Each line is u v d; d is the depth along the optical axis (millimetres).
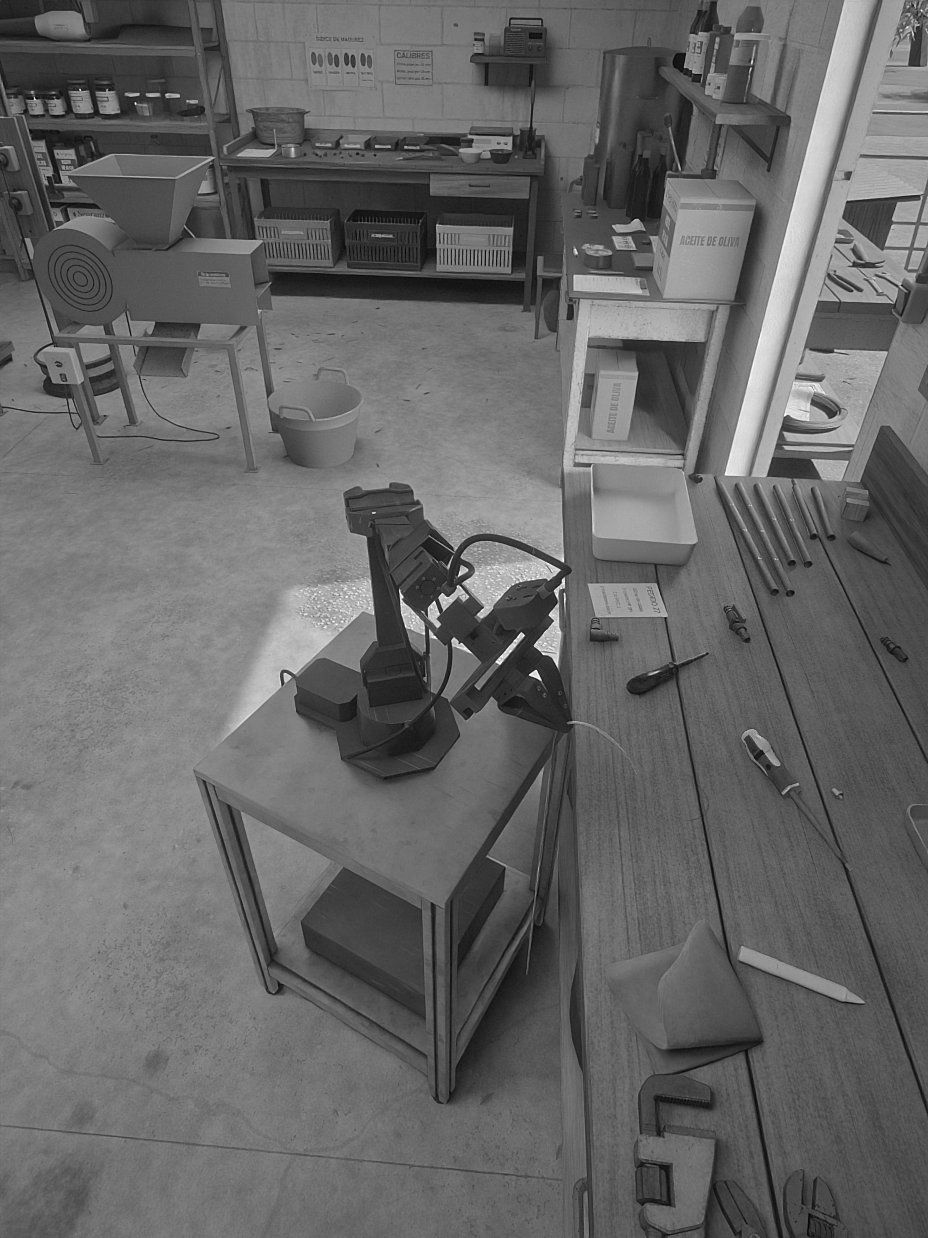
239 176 4945
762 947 936
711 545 1595
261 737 1341
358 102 5267
